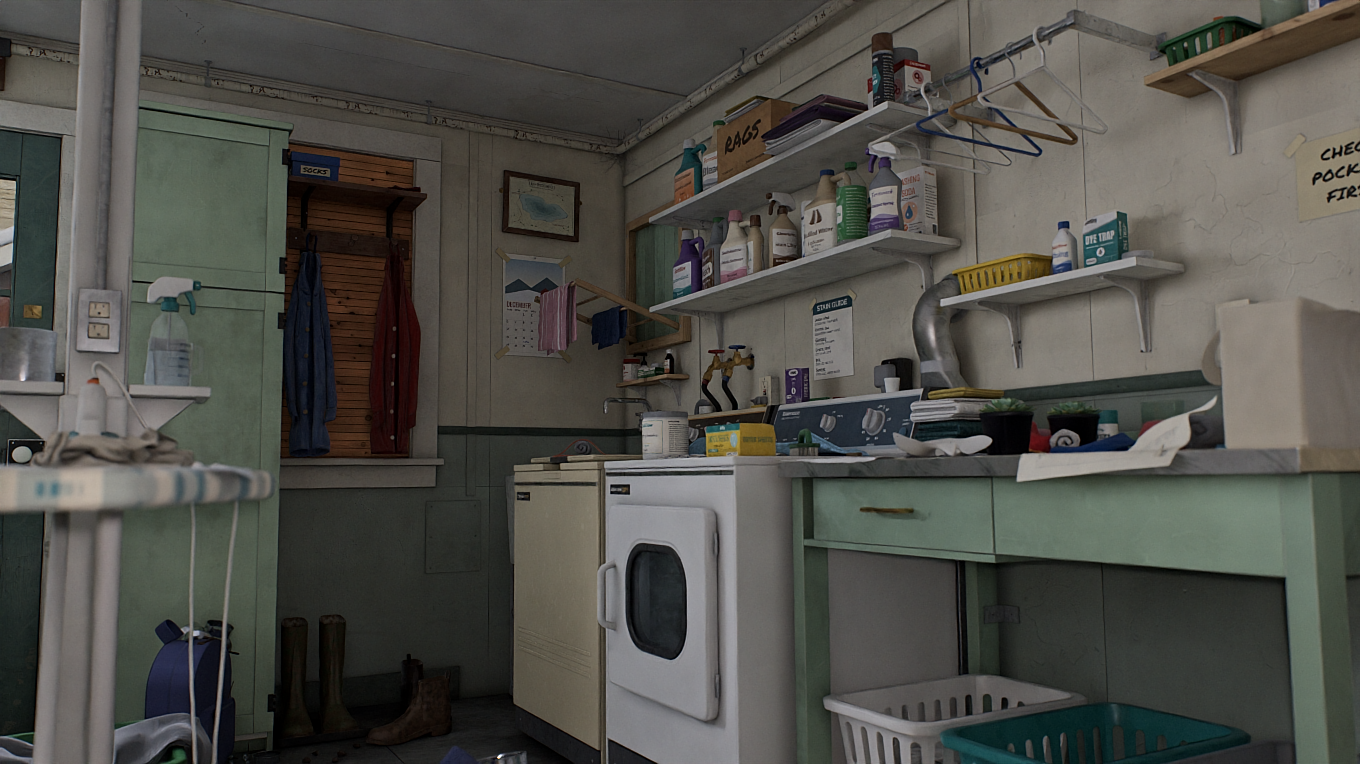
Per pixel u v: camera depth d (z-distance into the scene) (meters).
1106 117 2.305
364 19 3.294
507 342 4.173
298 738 3.278
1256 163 1.996
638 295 4.337
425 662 3.905
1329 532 1.300
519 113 4.155
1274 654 1.931
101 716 1.123
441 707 3.407
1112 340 2.270
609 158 4.485
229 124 3.292
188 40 3.439
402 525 3.902
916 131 2.777
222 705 2.948
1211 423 1.461
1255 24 1.943
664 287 4.133
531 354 4.222
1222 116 2.061
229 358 3.242
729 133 3.313
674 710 2.446
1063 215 2.401
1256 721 1.957
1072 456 1.564
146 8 3.204
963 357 2.668
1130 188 2.243
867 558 2.411
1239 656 1.991
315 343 3.614
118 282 1.859
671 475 2.497
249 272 3.287
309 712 3.624
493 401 4.126
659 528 2.475
